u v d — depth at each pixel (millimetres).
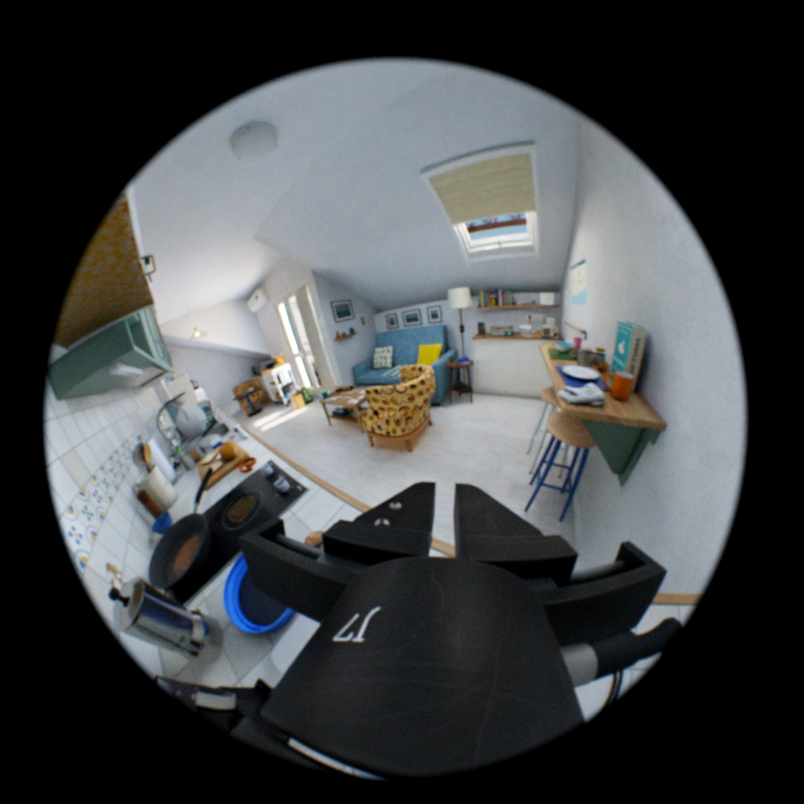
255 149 391
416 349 2969
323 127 443
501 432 1869
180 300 1835
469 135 492
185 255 1045
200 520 371
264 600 231
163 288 1260
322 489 475
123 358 261
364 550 52
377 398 1662
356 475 1766
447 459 1717
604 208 386
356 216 1371
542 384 2110
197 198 533
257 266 2263
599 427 542
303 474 540
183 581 212
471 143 548
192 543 321
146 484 376
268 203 1035
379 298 3044
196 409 1048
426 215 1307
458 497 101
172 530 320
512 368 2261
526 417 1984
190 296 1938
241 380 4668
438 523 1203
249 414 4121
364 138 589
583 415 491
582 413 491
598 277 726
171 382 2032
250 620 196
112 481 245
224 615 194
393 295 2904
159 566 228
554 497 1107
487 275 2017
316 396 3974
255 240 1550
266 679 116
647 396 413
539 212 913
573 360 861
